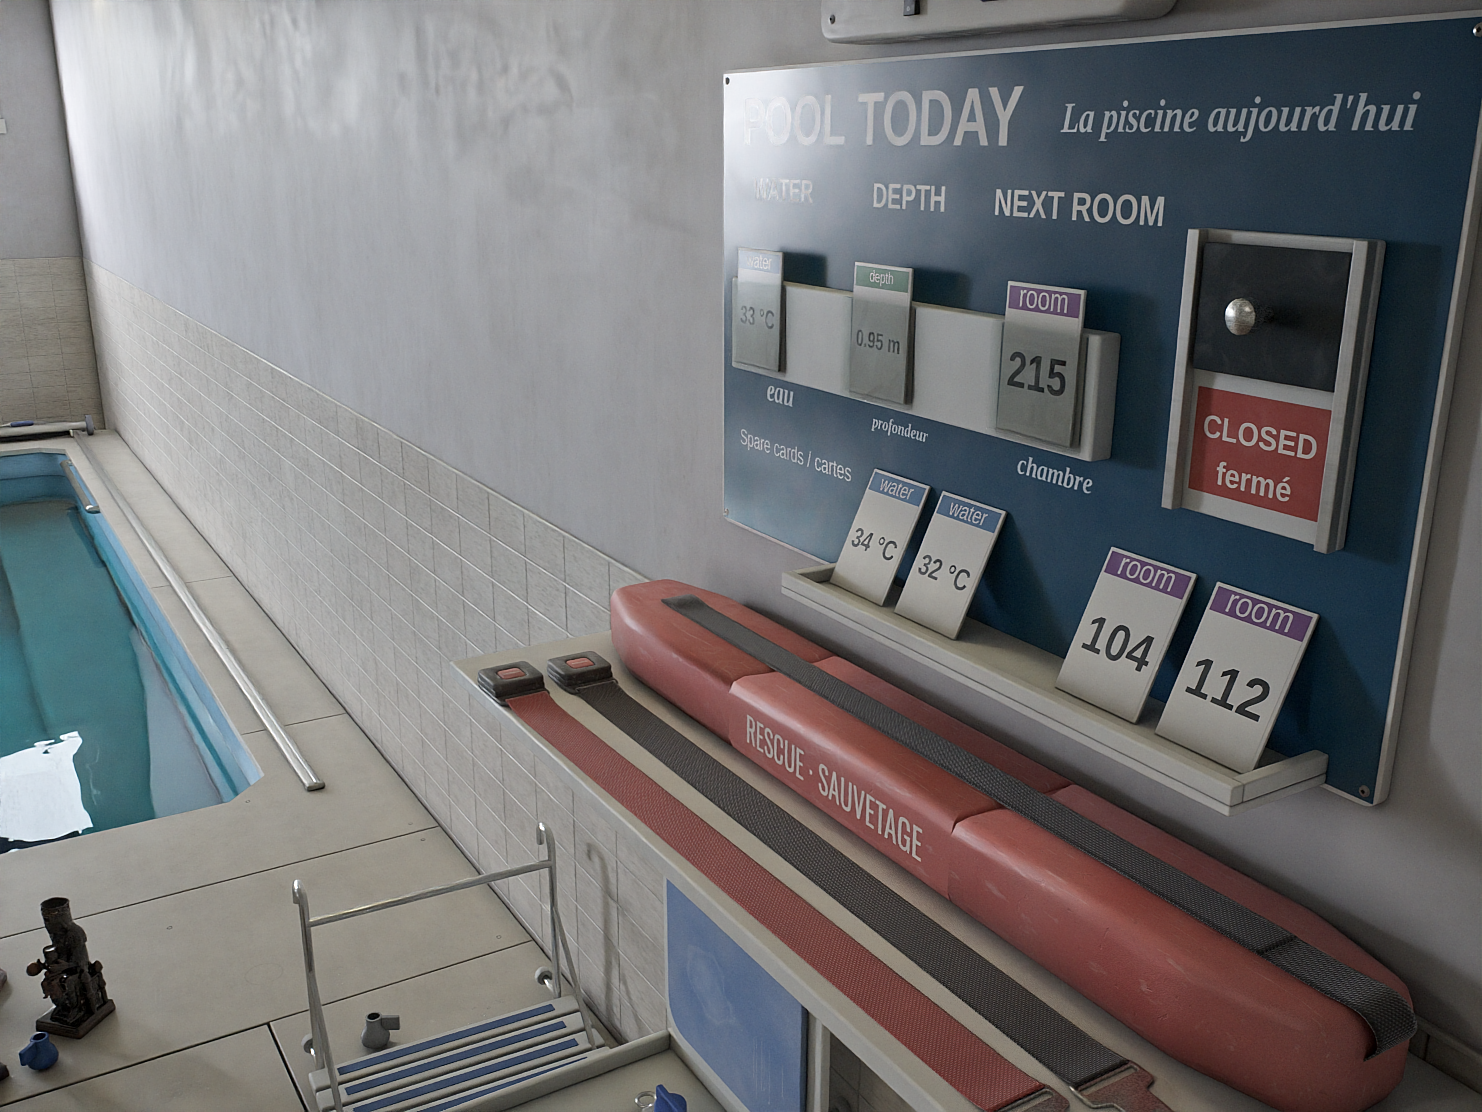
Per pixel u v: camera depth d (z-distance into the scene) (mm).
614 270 1777
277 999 2260
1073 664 1071
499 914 2511
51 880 2620
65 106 6512
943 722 1242
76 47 5872
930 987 986
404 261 2507
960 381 1168
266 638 3898
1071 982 975
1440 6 801
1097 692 1046
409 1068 2035
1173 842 1030
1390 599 875
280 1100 2025
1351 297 845
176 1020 2205
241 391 3935
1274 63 889
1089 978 955
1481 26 771
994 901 1034
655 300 1692
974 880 1051
